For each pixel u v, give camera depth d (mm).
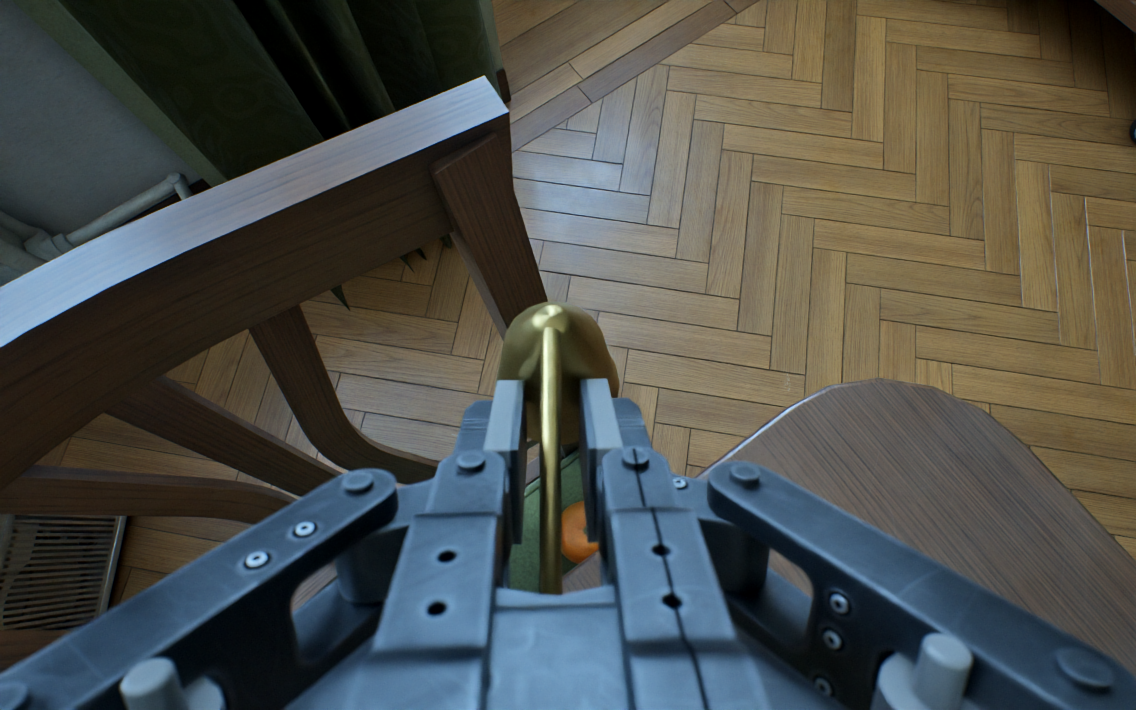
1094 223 1264
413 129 251
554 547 119
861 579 81
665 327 1218
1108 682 64
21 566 915
